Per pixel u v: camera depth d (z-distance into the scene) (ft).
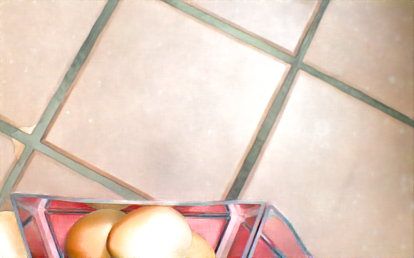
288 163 1.753
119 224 1.442
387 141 1.765
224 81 1.810
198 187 1.740
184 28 1.849
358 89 1.802
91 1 1.871
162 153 1.763
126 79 1.814
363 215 1.717
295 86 1.806
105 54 1.832
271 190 1.736
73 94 1.804
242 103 1.795
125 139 1.773
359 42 1.836
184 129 1.778
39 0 1.873
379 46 1.833
